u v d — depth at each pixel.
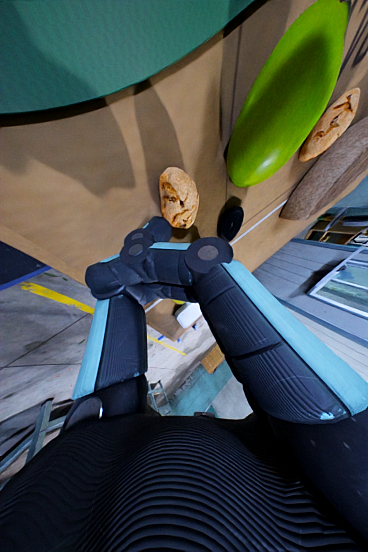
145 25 0.091
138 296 0.087
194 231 0.187
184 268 0.058
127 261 0.065
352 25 0.179
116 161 0.104
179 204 0.119
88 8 0.081
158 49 0.096
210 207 0.181
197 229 0.188
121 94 0.094
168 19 0.095
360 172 0.307
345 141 0.264
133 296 0.082
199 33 0.105
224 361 5.239
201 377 5.138
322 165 0.271
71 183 0.097
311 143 0.221
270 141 0.118
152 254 0.063
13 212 0.092
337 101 0.209
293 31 0.106
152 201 0.132
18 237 0.098
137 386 0.056
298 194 0.289
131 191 0.117
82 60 0.083
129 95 0.096
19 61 0.077
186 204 0.119
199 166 0.143
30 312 0.800
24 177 0.088
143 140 0.108
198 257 0.056
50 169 0.091
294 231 0.473
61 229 0.106
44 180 0.092
